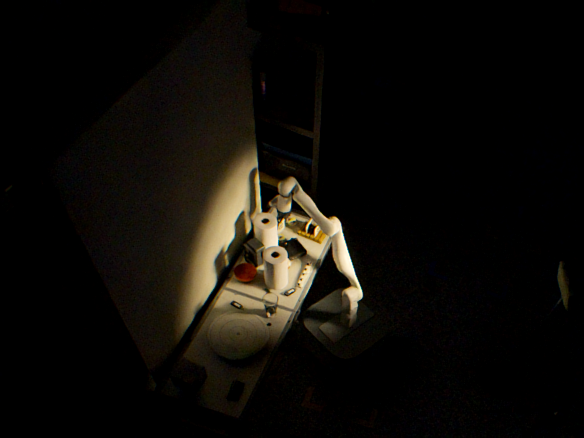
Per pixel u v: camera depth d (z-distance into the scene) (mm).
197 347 2538
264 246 2770
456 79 5489
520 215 4580
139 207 1827
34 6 1398
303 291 2849
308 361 3368
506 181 4786
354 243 3981
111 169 1609
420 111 4303
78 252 1910
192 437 2953
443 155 4778
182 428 2967
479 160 4851
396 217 4227
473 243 4269
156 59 1652
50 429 2714
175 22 1735
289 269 2906
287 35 2457
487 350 3734
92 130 1470
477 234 4335
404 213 4272
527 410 2860
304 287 2864
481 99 5398
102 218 1645
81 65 1527
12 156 1354
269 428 3080
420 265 4015
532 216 4611
